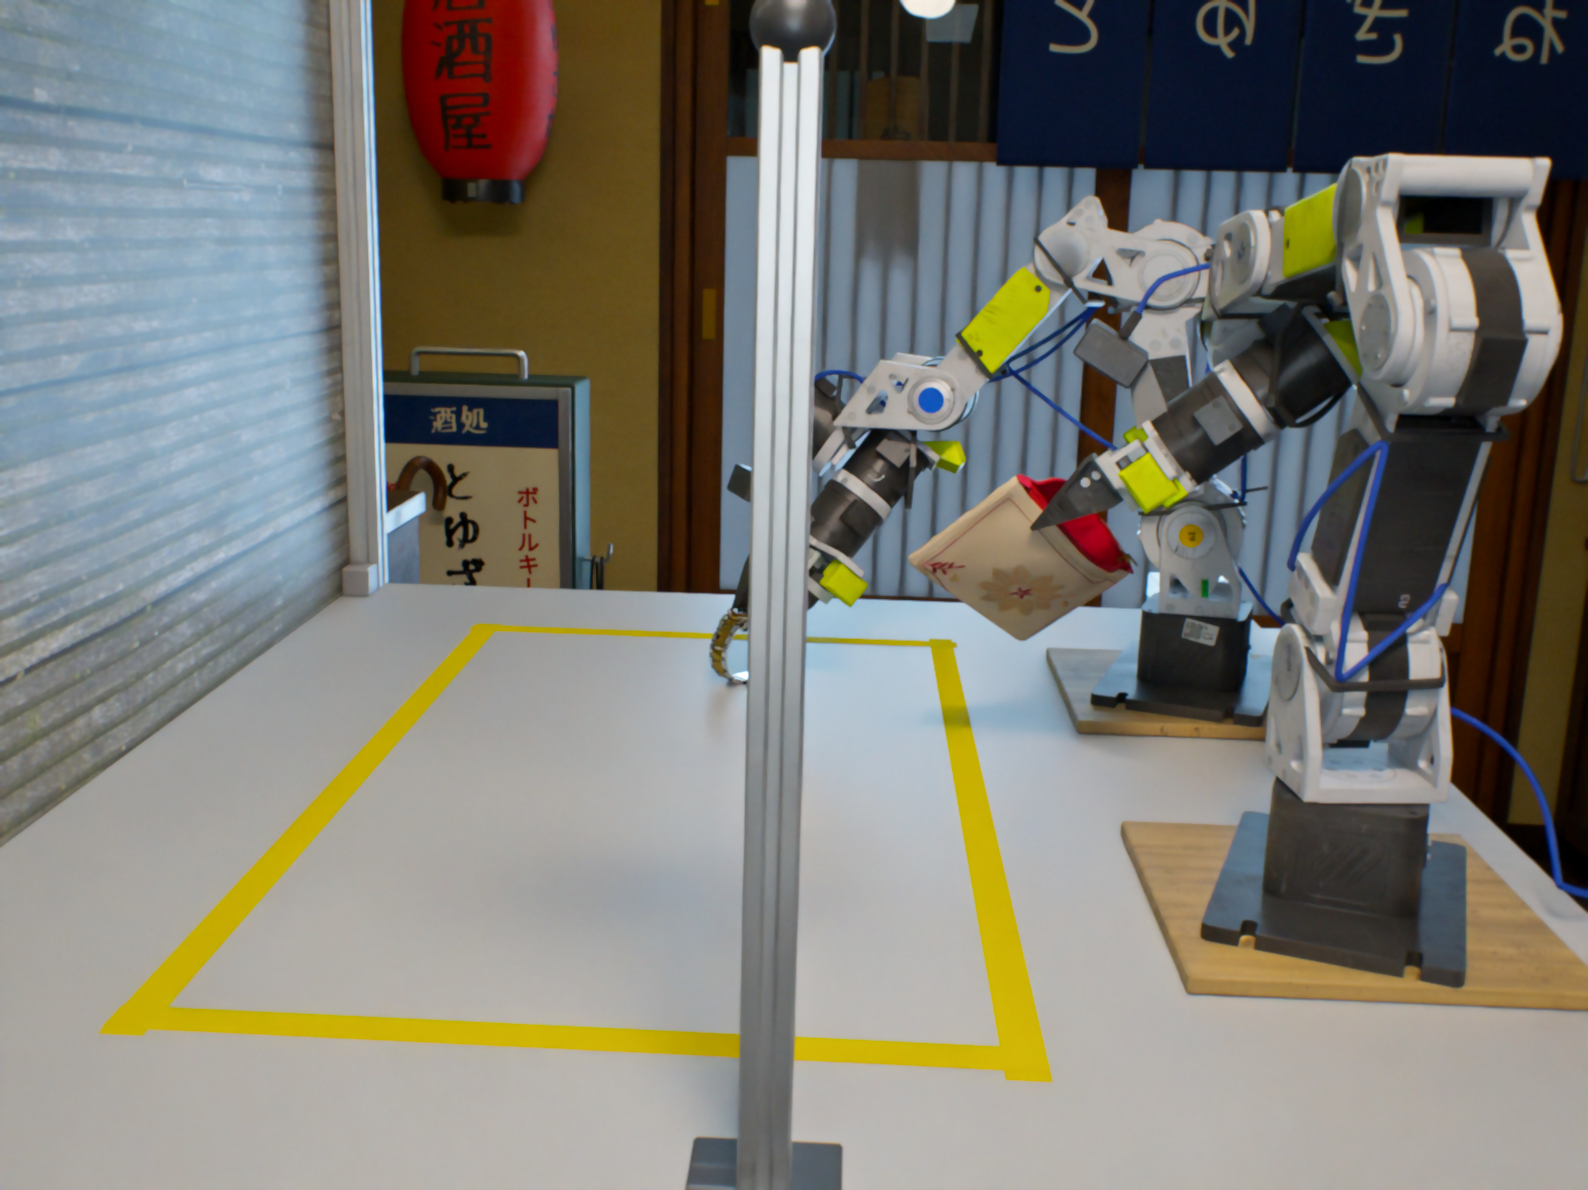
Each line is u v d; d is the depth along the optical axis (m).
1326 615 0.831
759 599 0.549
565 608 1.523
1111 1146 0.661
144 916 0.849
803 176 0.517
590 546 3.254
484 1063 0.712
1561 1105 0.701
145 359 1.106
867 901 0.890
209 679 1.237
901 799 1.047
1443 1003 0.786
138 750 1.103
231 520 1.270
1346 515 0.807
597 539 3.250
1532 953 0.823
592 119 3.066
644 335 3.151
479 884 0.900
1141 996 0.789
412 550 1.991
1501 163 0.753
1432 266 0.729
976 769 1.107
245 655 1.309
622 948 0.826
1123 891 0.912
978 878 0.925
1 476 0.923
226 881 0.895
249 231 1.287
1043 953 0.833
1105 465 0.963
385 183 3.119
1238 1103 0.695
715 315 3.208
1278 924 0.828
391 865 0.922
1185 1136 0.669
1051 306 1.219
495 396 2.818
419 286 3.159
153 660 1.135
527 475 2.849
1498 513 3.154
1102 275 3.103
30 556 0.959
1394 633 0.821
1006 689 1.298
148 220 1.103
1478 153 2.902
